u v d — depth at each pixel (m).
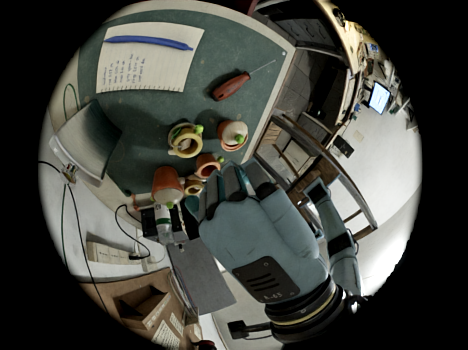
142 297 0.120
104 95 0.073
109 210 0.232
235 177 0.088
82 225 0.078
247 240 0.055
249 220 0.058
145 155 0.191
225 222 0.064
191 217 0.328
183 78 0.121
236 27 0.081
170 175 0.215
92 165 0.062
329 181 0.551
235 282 2.606
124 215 0.295
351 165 1.258
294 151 1.999
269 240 0.051
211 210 0.076
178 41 0.070
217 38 0.092
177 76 0.115
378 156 0.724
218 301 0.547
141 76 0.088
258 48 0.119
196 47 0.091
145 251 0.398
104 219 0.186
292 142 2.008
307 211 0.756
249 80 0.168
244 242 0.055
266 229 0.055
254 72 0.157
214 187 0.096
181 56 0.094
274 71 0.164
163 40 0.060
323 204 0.417
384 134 0.541
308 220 0.697
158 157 0.210
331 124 1.506
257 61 0.140
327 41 0.285
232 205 0.065
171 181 0.203
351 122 1.119
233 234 0.060
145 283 0.202
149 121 0.150
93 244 0.079
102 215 0.182
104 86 0.061
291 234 0.050
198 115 0.186
